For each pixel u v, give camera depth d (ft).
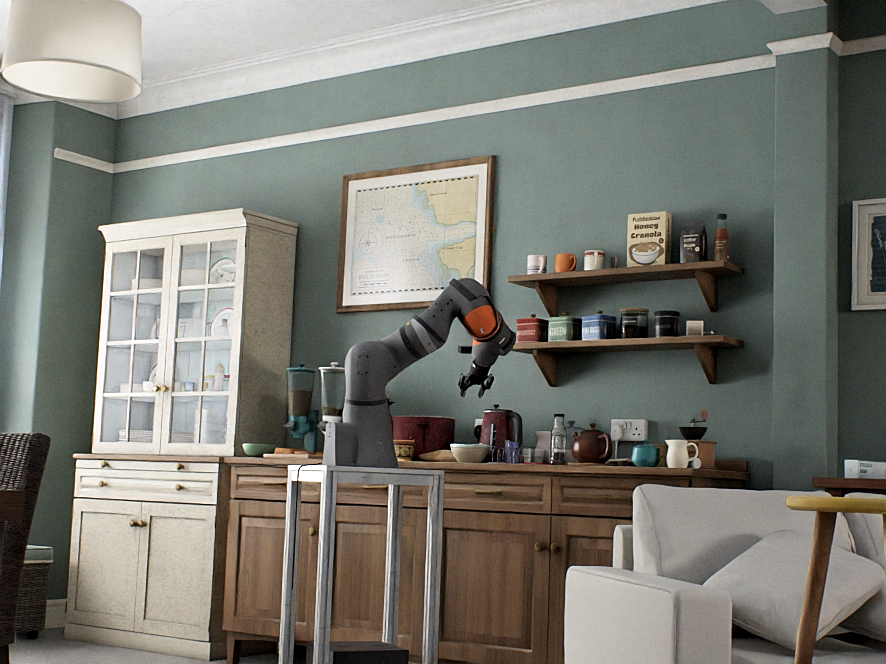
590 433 15.593
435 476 14.510
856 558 9.768
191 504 19.439
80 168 22.962
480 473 17.509
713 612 8.772
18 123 22.870
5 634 11.159
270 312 20.137
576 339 17.204
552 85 18.295
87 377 22.926
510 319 18.251
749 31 16.651
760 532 10.741
